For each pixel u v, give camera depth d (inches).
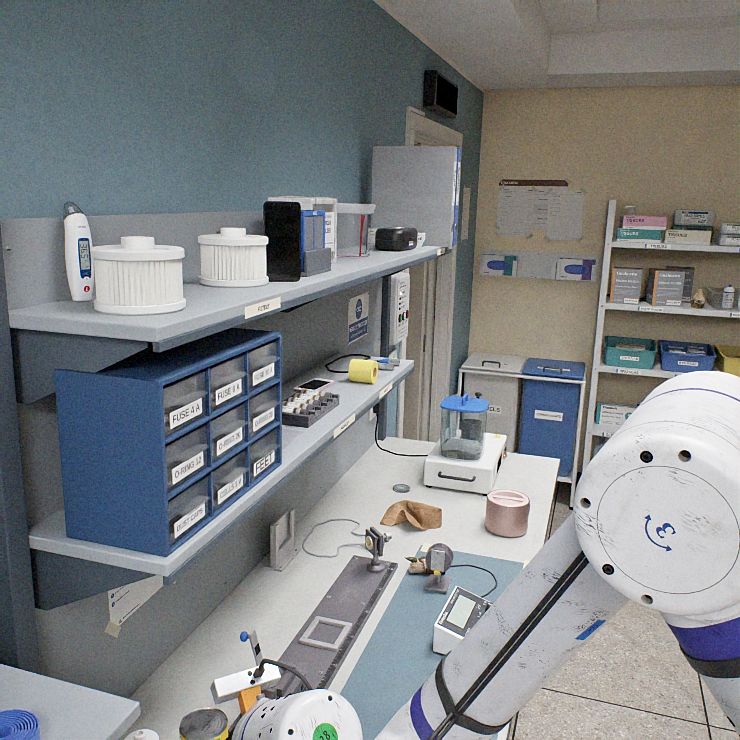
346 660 57.95
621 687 109.56
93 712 33.74
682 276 154.65
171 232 52.43
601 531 20.52
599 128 168.52
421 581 70.01
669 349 164.08
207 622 62.54
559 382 167.00
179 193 55.50
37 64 40.82
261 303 45.27
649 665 114.90
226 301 43.42
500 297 184.02
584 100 168.26
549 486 93.84
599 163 170.12
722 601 19.17
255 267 49.96
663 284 155.63
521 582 30.84
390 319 111.76
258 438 47.87
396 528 80.98
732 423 21.07
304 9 73.71
